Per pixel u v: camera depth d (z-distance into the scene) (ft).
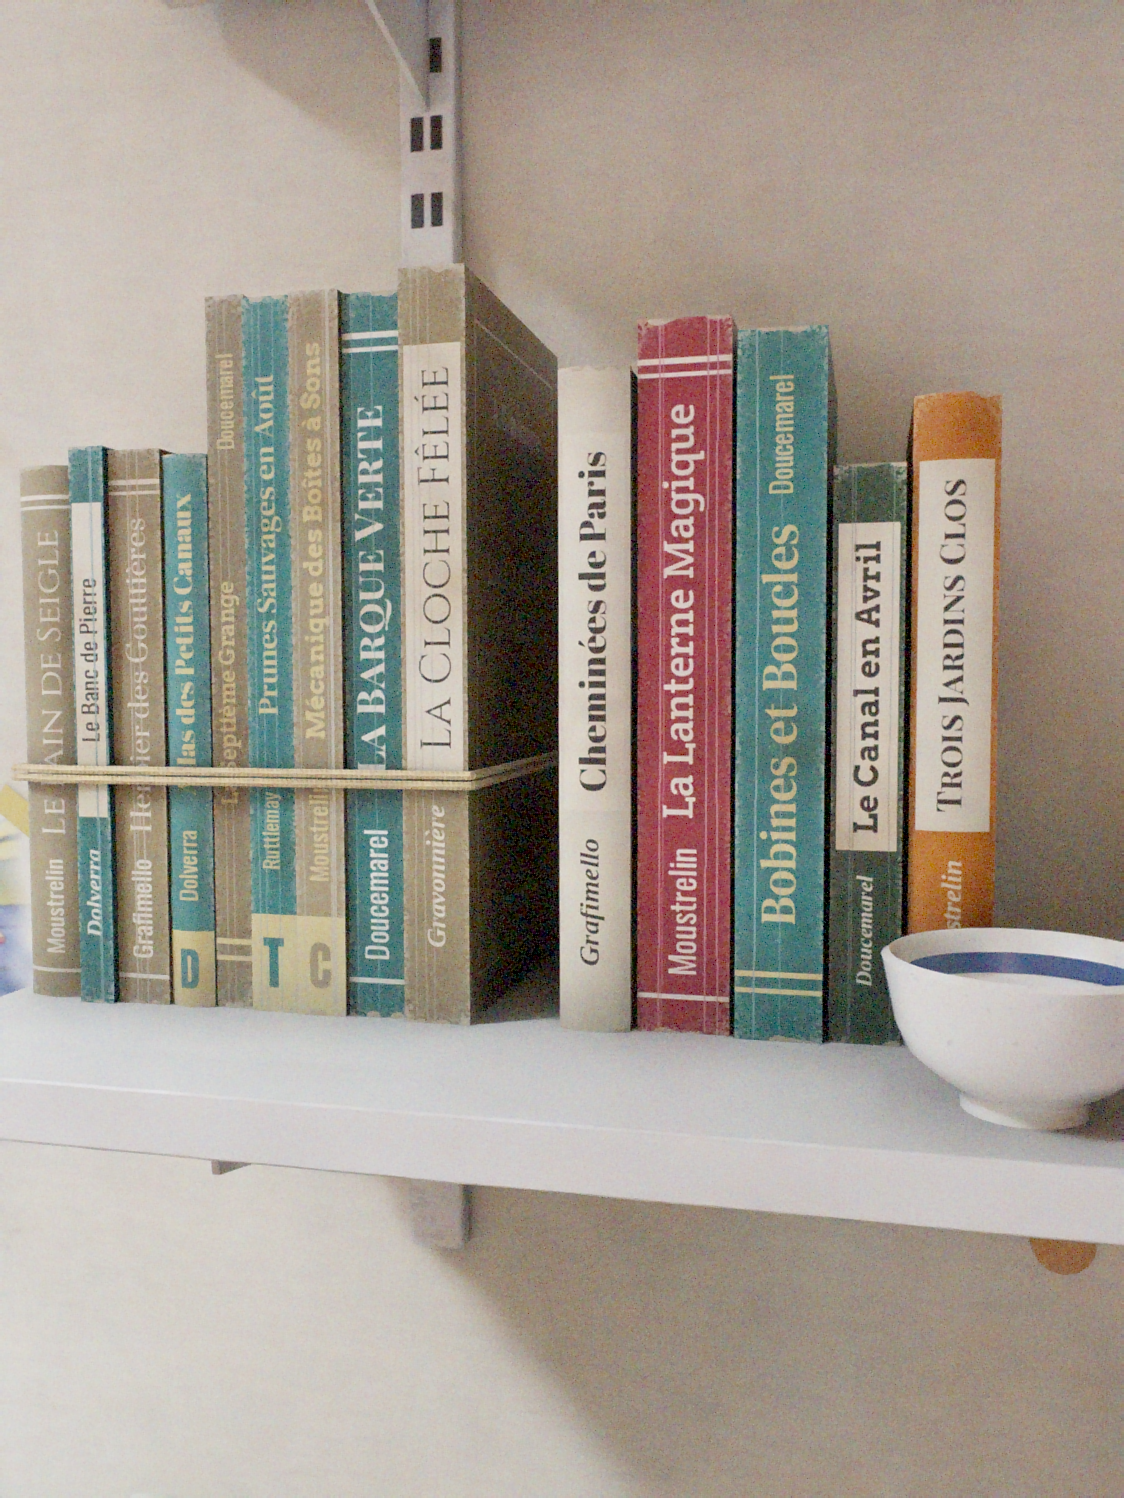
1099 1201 0.983
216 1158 1.160
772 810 1.309
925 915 1.289
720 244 1.734
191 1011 1.446
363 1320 1.946
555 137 1.778
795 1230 1.784
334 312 1.378
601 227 1.770
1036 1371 1.718
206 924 1.458
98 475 1.447
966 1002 1.022
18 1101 1.205
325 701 1.405
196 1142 1.164
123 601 1.459
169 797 1.463
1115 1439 1.699
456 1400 1.918
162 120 1.915
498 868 1.485
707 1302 1.819
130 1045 1.313
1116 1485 1.702
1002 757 1.685
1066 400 1.643
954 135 1.657
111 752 1.469
